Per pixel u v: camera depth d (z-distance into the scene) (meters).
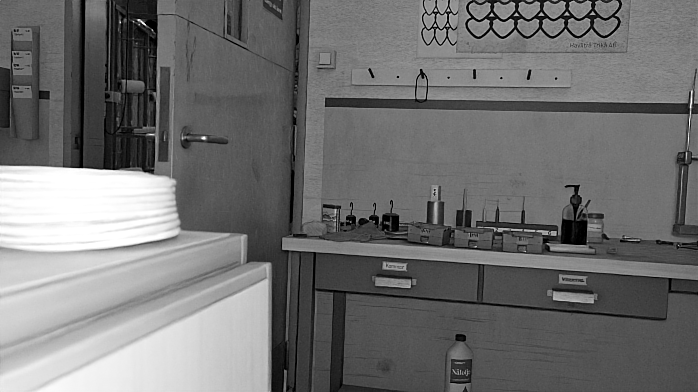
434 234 1.767
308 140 2.416
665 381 2.195
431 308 2.347
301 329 1.906
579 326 2.244
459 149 2.302
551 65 2.227
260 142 2.083
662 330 2.190
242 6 1.924
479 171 2.291
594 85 2.201
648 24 2.159
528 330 2.279
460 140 2.300
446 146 2.311
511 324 2.290
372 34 2.349
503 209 2.279
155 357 0.415
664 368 2.194
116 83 4.528
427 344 2.355
